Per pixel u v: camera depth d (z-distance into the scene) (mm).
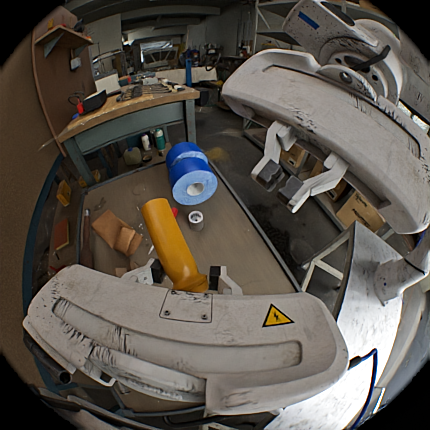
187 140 721
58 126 359
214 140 1937
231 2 1930
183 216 501
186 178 430
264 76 100
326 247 700
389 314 248
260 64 102
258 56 98
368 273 369
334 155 76
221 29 3314
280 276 392
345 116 66
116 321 59
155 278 129
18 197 181
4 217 119
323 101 74
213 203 536
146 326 61
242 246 446
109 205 517
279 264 410
